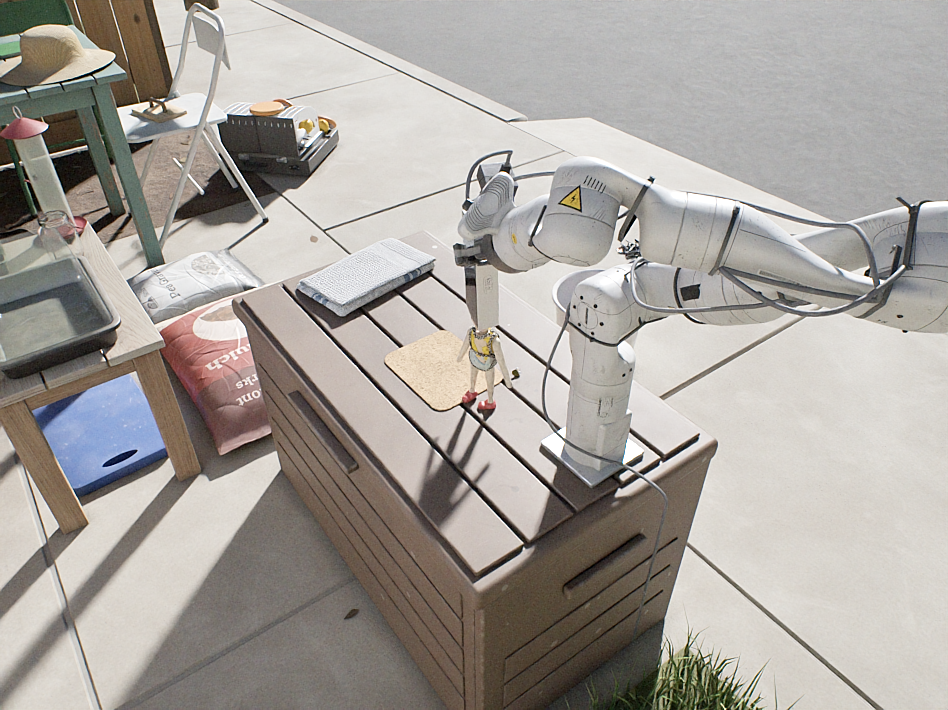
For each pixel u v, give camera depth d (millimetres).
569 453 1177
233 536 1768
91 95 2315
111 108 2360
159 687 1481
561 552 1082
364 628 1570
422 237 1763
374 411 1286
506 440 1224
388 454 1205
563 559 1118
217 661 1518
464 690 1276
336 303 1514
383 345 1434
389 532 1280
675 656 1500
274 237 2908
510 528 1092
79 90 2289
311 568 1692
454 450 1208
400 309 1529
